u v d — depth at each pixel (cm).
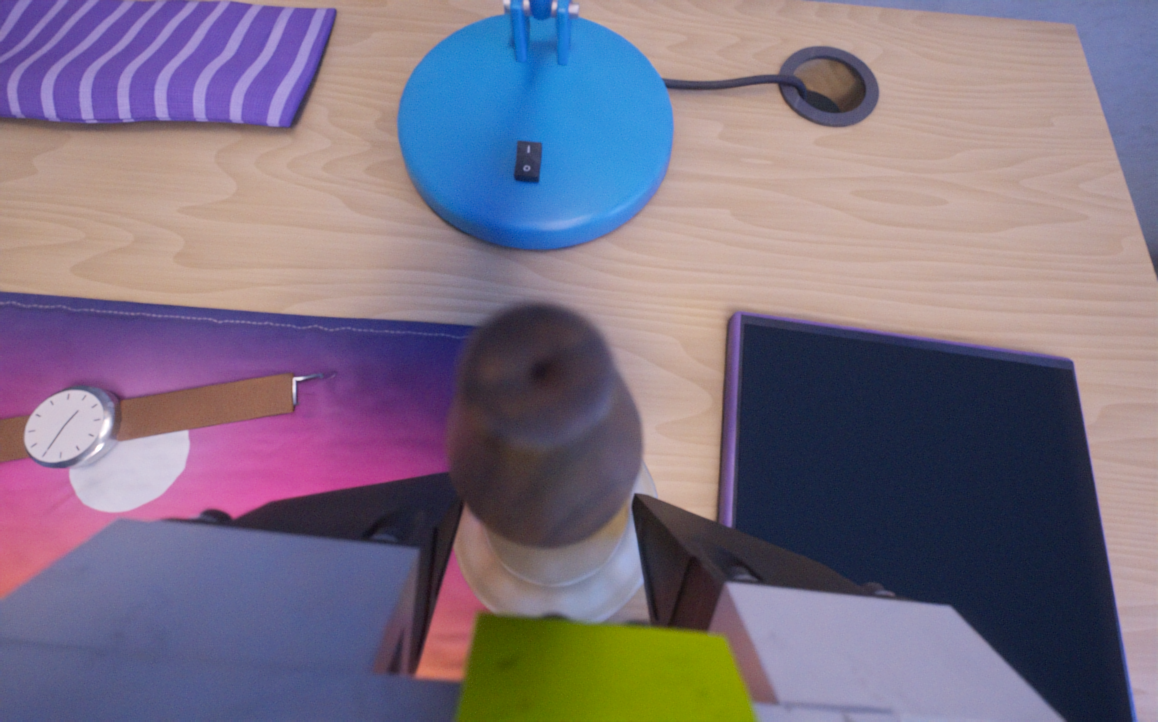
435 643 19.4
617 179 24.2
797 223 26.0
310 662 5.1
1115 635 19.3
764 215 26.1
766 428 21.3
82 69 25.2
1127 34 33.4
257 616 5.5
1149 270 26.0
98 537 6.1
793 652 6.4
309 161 26.1
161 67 25.5
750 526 20.0
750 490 20.4
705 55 29.4
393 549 6.9
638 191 24.3
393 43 28.8
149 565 5.8
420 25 29.3
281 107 25.8
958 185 27.2
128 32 27.0
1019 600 19.5
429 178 23.9
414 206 25.5
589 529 5.2
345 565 6.4
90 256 23.9
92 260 23.8
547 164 24.2
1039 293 25.3
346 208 25.3
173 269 23.9
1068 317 25.0
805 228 26.0
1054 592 19.7
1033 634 19.2
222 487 20.8
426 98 25.3
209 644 5.1
